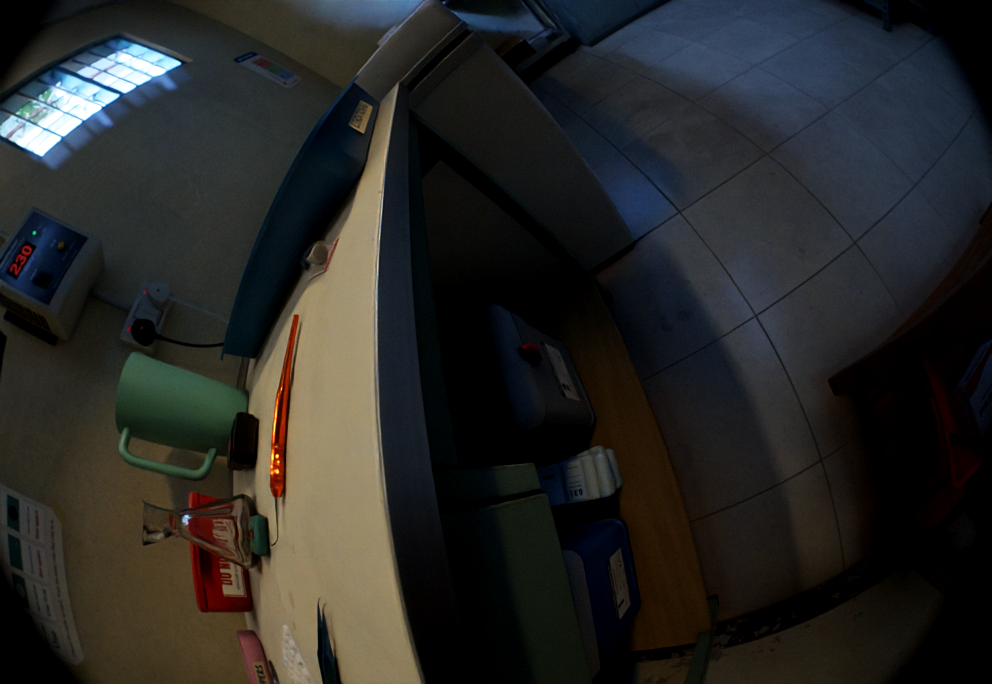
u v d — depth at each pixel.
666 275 0.793
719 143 0.736
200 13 0.669
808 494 0.370
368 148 0.262
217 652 0.177
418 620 0.063
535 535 0.148
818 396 0.426
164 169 0.490
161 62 0.503
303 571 0.111
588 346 0.725
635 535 0.501
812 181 0.496
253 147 0.814
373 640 0.065
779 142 0.577
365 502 0.087
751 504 0.464
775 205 0.585
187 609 0.195
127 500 0.220
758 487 0.468
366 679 0.060
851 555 0.213
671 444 0.656
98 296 0.278
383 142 0.224
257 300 0.294
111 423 0.252
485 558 0.117
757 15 0.585
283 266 0.271
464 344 0.596
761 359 0.556
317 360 0.156
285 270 0.276
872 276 0.351
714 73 0.767
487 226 0.716
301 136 1.062
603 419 0.643
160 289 0.398
